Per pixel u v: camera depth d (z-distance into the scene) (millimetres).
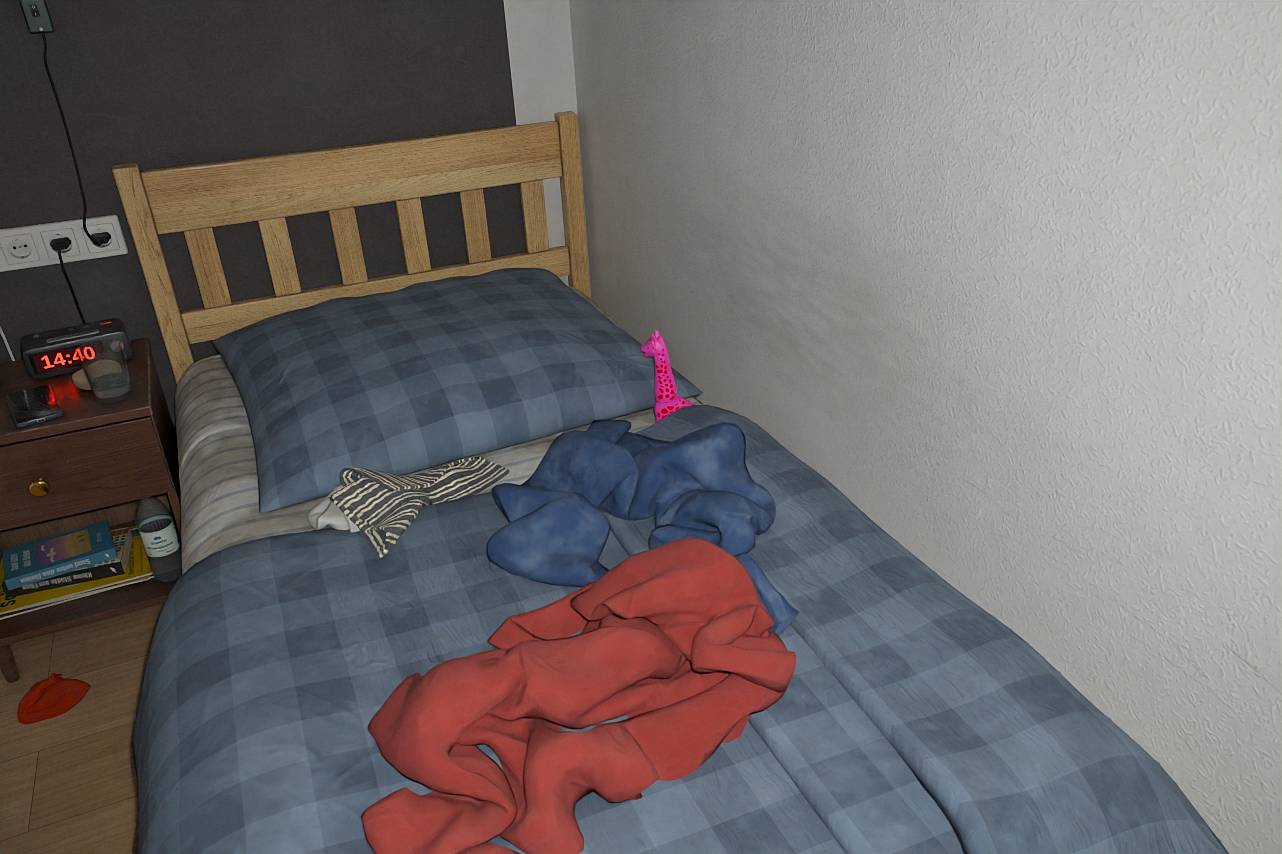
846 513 1337
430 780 984
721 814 980
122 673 1991
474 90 2228
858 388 1513
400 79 2156
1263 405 913
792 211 1571
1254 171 871
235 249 2163
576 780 988
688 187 1892
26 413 1802
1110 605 1141
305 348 1823
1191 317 959
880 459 1502
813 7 1399
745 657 1026
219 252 2152
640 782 990
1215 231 917
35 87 1902
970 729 1002
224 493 1631
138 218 2010
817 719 1056
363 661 1193
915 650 1109
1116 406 1066
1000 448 1250
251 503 1599
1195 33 893
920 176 1271
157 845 1021
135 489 1884
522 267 2396
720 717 1046
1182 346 976
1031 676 1048
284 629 1245
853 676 1081
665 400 1693
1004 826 894
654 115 1958
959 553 1377
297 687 1141
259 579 1330
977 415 1275
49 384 1930
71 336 1959
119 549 2083
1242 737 1020
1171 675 1084
